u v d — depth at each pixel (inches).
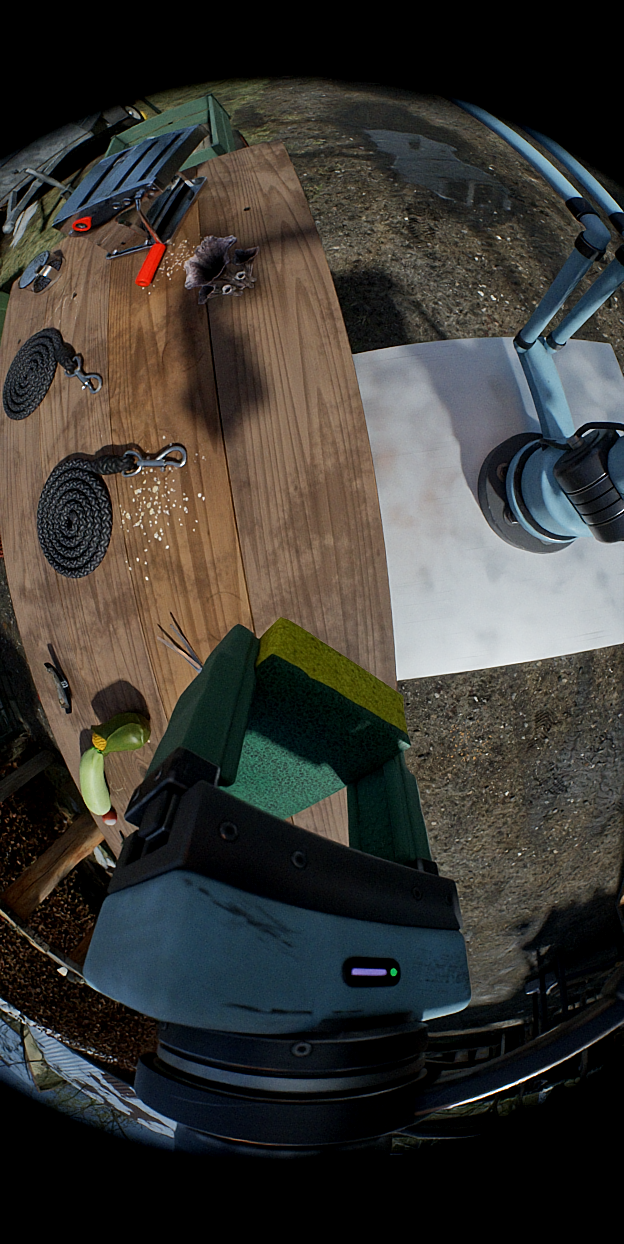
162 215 11.71
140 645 20.62
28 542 21.44
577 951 54.26
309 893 2.44
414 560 19.06
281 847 2.66
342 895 2.60
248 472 16.31
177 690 20.72
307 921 2.18
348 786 6.08
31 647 24.07
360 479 15.13
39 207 35.01
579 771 43.71
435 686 47.01
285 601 17.52
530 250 24.40
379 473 18.31
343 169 25.46
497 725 45.92
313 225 11.34
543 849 48.80
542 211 19.03
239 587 17.96
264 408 15.27
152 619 19.88
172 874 2.00
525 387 14.57
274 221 11.62
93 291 15.14
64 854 61.43
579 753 43.12
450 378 15.72
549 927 53.70
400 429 17.33
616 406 12.83
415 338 35.43
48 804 81.65
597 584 16.24
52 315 16.28
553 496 10.64
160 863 2.23
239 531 17.20
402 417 17.11
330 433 14.89
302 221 11.34
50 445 18.92
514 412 15.25
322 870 2.71
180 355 15.39
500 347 14.22
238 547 17.44
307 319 13.45
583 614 16.93
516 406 15.10
